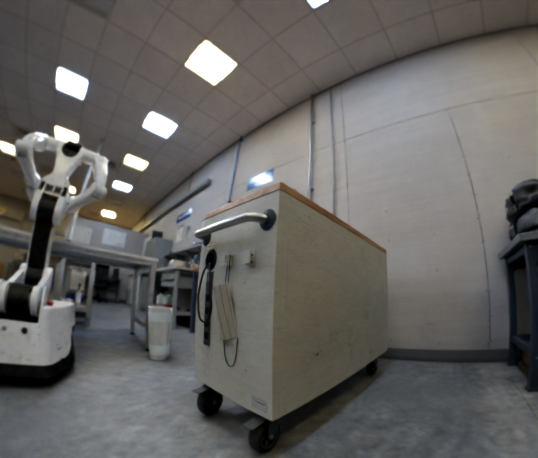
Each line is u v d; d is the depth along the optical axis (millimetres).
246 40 2025
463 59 1716
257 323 638
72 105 2250
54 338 624
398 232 1927
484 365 1233
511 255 1158
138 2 1202
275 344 599
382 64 2347
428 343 1590
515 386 801
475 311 1432
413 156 1955
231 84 2700
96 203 6280
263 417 583
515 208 1082
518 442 408
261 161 3367
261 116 3418
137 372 1015
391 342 1768
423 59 2017
